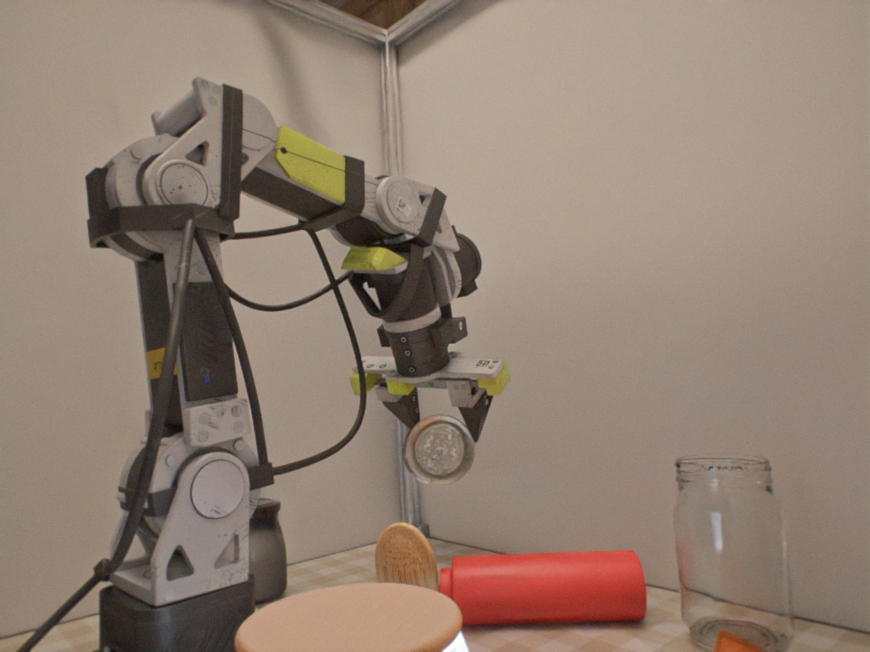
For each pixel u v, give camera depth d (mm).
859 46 495
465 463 655
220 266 437
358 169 527
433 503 850
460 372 593
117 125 675
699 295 585
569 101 701
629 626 516
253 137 452
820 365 510
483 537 780
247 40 791
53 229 623
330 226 563
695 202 591
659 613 541
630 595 509
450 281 609
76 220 638
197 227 408
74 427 617
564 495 692
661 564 606
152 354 437
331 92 870
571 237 694
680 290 599
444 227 589
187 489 393
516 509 742
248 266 759
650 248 624
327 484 800
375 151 912
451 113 844
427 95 882
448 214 843
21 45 621
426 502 860
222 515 406
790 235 529
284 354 779
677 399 599
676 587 594
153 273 428
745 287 555
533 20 743
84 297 635
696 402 585
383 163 919
